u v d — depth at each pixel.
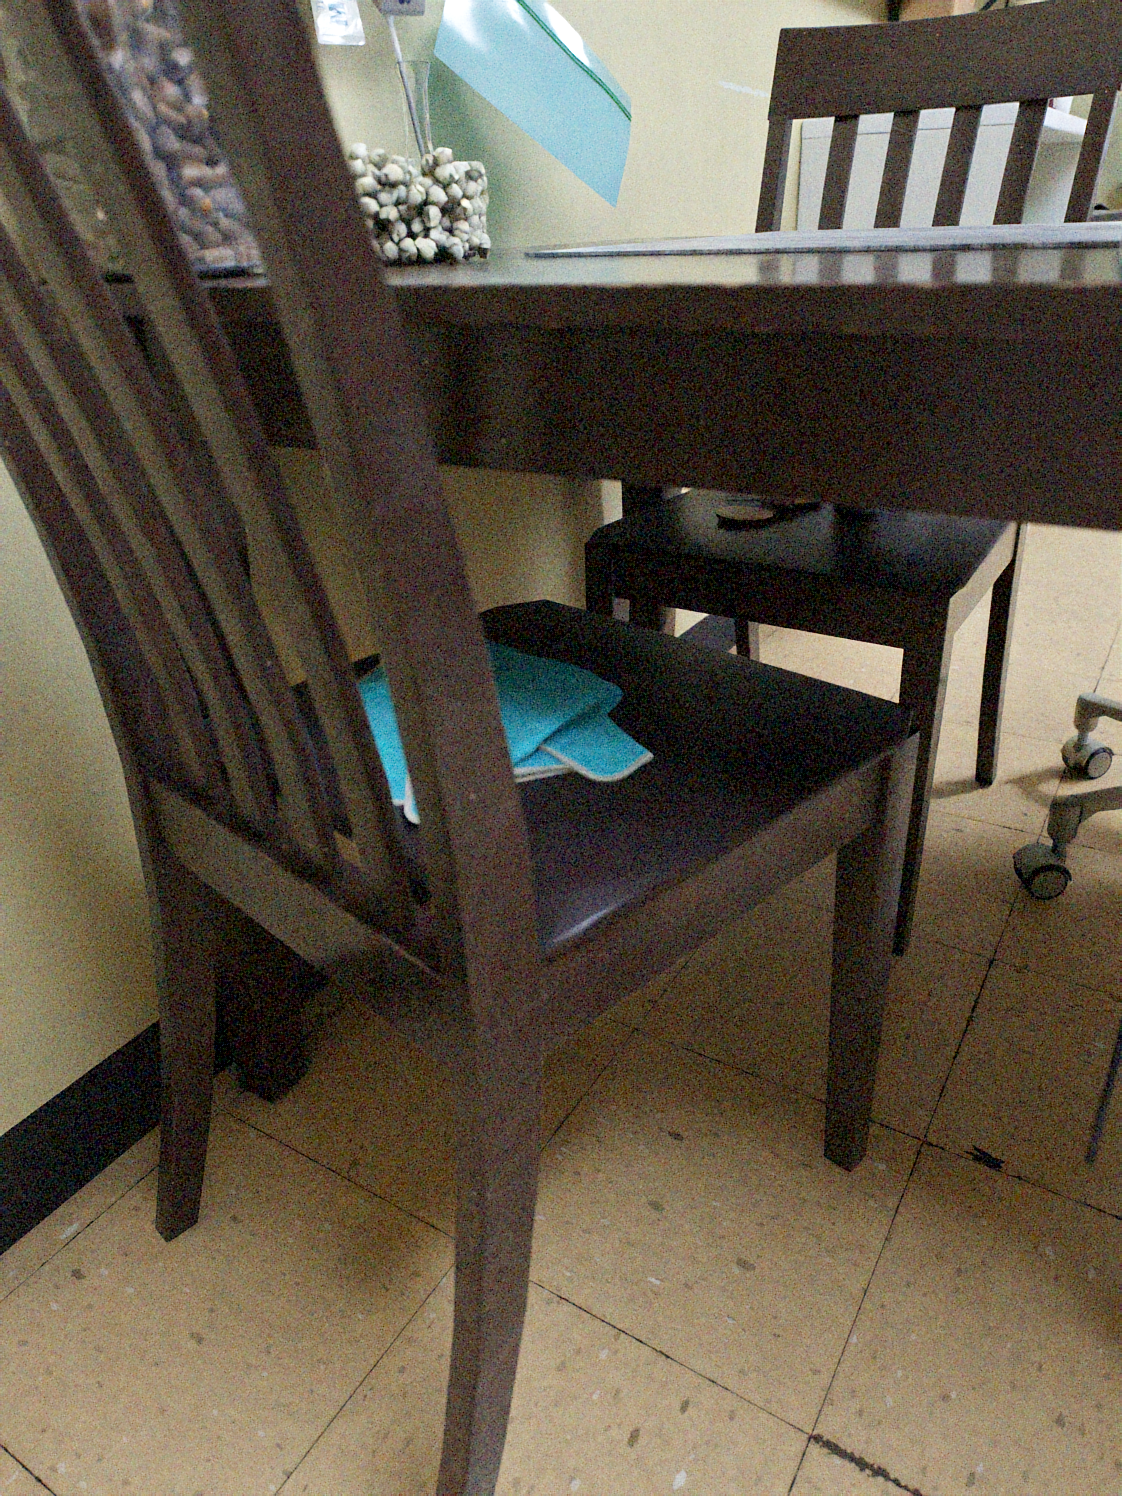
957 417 0.461
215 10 0.290
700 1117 1.011
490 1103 0.542
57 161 0.677
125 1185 0.963
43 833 0.865
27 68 0.675
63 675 0.852
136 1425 0.769
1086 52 1.193
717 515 1.228
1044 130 1.909
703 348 0.510
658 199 1.507
